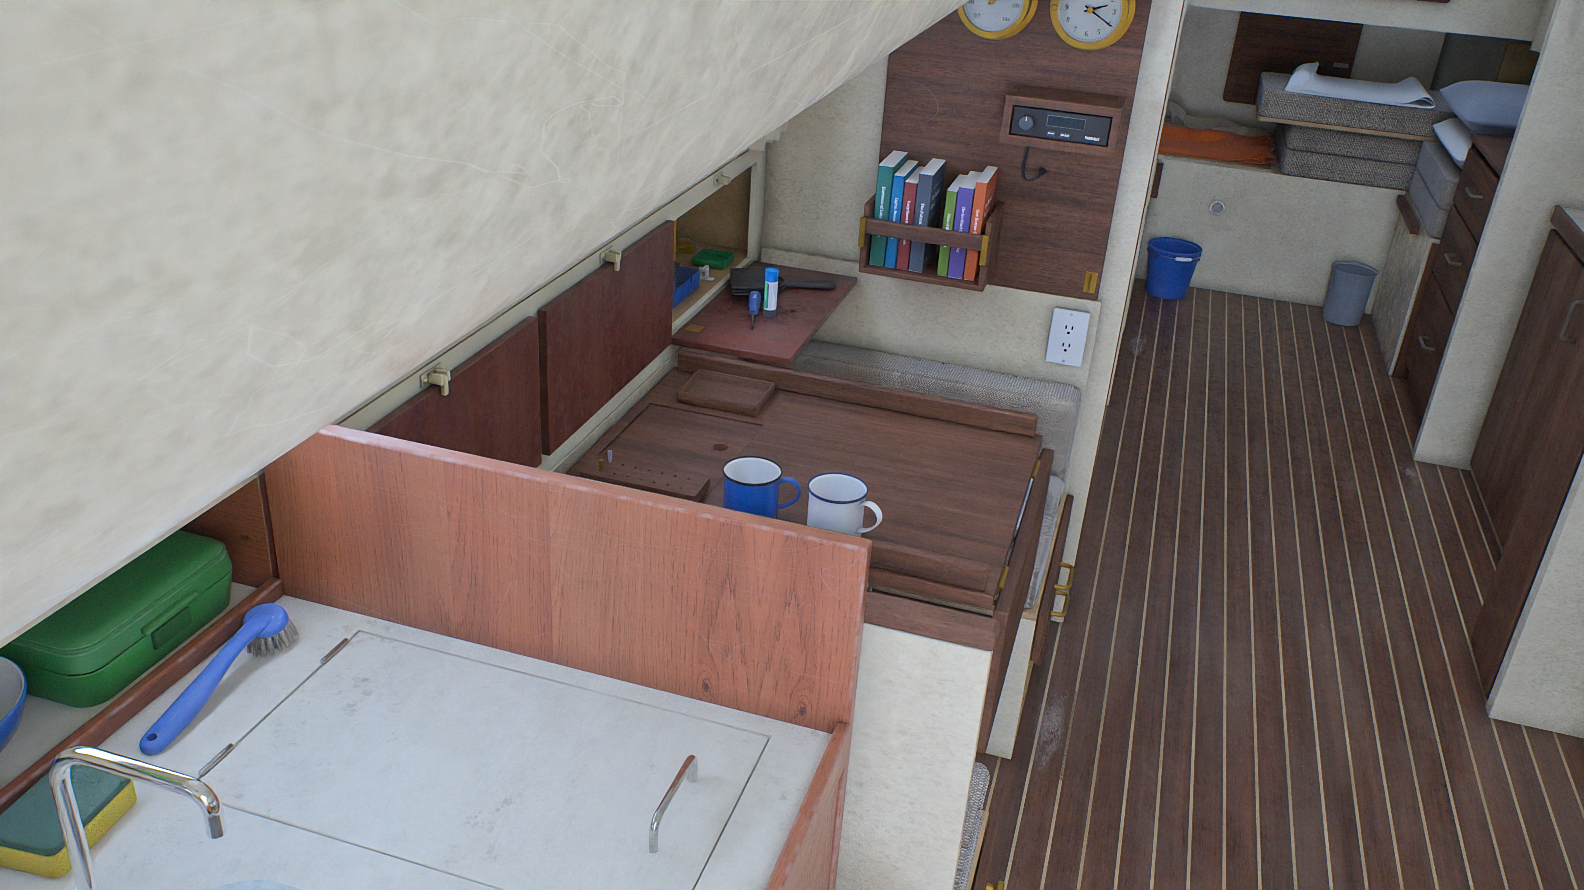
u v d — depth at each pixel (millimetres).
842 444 2126
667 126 278
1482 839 2405
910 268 2543
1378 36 5362
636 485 1921
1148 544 3311
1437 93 4928
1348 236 4926
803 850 1056
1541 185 3447
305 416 190
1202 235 5090
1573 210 3425
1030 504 2027
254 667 1225
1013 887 2224
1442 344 3925
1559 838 2420
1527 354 3446
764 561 1131
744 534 1125
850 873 1319
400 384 1495
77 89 105
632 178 277
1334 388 4325
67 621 1150
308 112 139
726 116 325
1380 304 4857
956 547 1852
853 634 1135
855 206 2691
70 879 981
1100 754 2555
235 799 1068
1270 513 3503
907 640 1175
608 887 1008
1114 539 3323
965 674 1171
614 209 279
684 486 1923
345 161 153
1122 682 2773
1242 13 5468
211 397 158
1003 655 1816
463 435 1633
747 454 2072
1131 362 4420
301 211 151
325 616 1305
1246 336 4717
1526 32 4552
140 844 1017
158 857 1006
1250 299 5092
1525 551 2719
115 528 156
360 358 195
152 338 137
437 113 168
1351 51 5403
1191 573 3196
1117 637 2925
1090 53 2400
